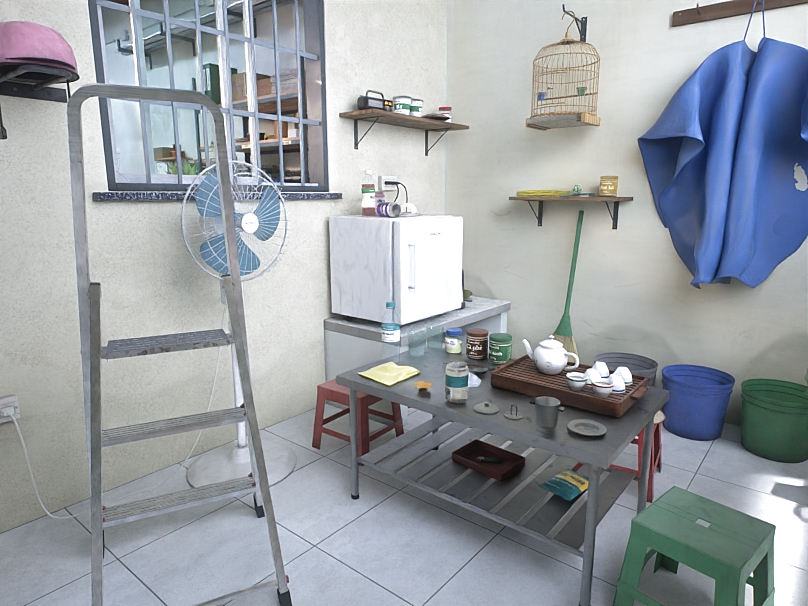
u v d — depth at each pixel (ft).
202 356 7.016
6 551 5.207
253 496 5.827
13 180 5.203
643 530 4.167
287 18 12.840
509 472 5.538
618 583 4.343
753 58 7.135
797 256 7.289
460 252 8.564
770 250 7.369
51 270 5.548
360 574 4.893
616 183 8.295
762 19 7.135
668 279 8.365
